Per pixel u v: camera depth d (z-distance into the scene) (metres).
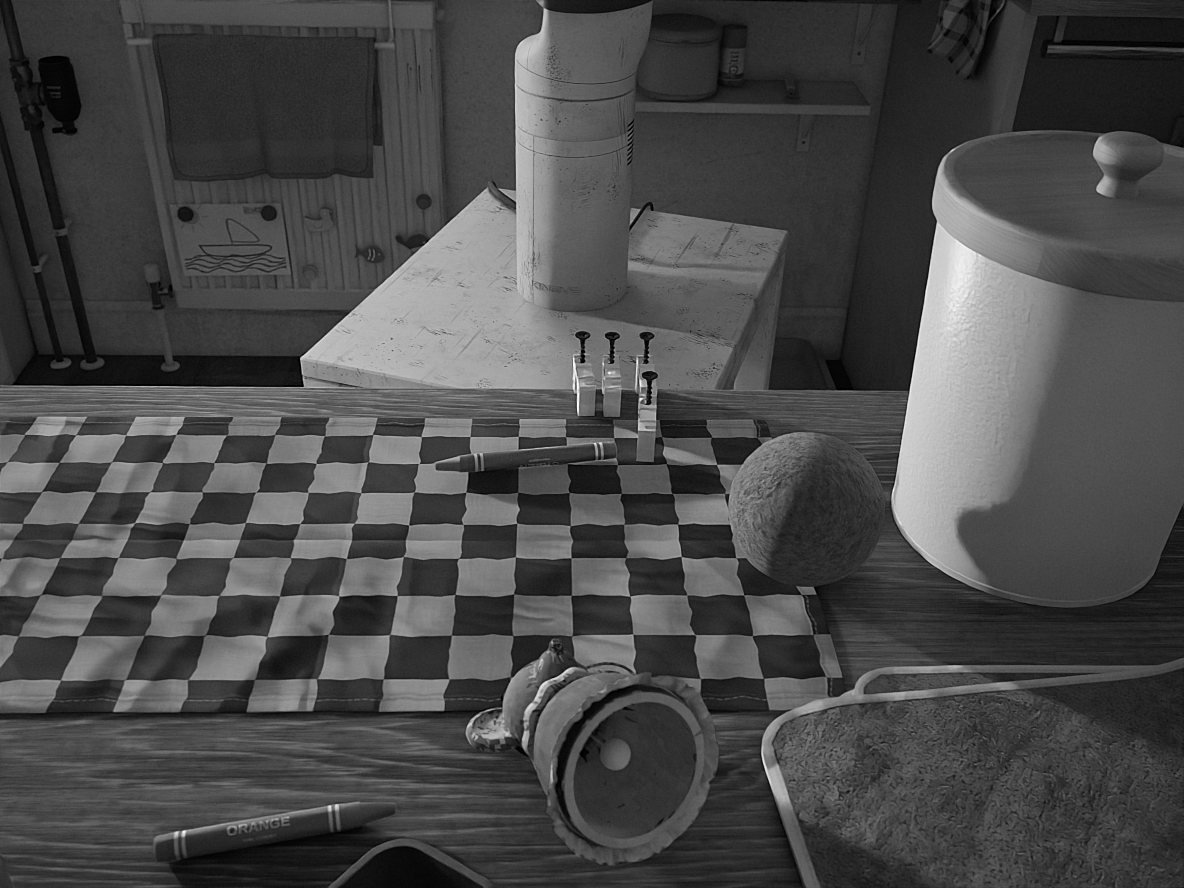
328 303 2.337
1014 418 0.459
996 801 0.400
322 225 2.237
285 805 0.403
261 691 0.446
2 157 2.248
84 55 2.147
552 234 0.907
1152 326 0.420
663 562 0.517
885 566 0.520
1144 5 1.552
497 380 0.848
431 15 2.036
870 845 0.386
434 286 0.973
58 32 2.123
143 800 0.403
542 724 0.374
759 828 0.400
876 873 0.377
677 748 0.386
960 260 0.456
